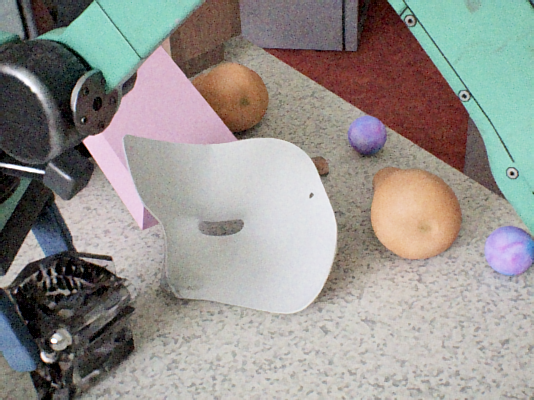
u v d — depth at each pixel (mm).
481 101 253
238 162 650
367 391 509
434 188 588
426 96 2492
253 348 546
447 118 2364
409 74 2634
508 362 524
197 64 929
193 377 526
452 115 2378
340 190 709
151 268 627
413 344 542
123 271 625
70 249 542
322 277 567
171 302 591
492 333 548
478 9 240
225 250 612
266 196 634
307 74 2671
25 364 481
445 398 501
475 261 615
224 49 993
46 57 357
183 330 565
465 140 2249
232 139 683
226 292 592
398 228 590
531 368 519
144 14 338
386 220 593
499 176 259
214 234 661
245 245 619
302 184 623
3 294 457
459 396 502
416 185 588
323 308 578
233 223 673
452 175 721
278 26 2790
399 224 588
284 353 541
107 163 688
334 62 2744
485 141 260
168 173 639
